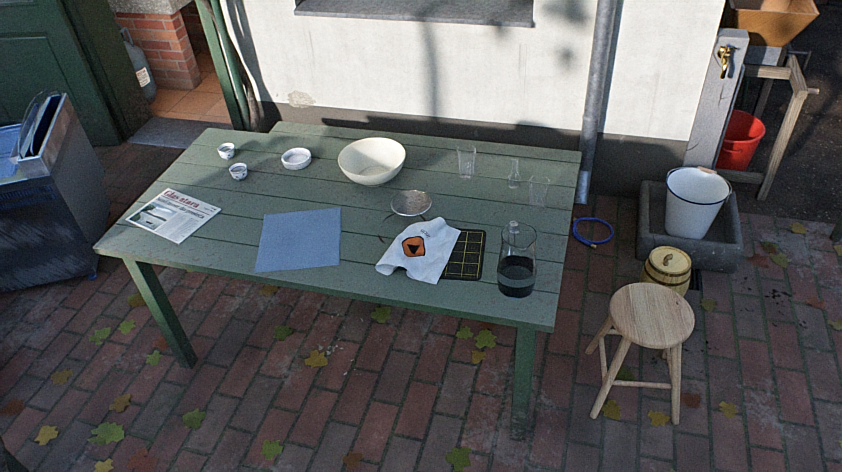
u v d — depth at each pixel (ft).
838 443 7.199
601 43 8.833
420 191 7.344
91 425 8.050
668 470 7.114
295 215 7.155
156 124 13.815
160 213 7.326
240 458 7.577
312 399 8.161
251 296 9.647
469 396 8.047
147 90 14.271
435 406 7.967
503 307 5.916
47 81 12.297
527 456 7.367
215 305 9.549
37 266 9.666
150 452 7.706
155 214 7.318
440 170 7.649
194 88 15.001
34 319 9.557
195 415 8.057
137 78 13.422
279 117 11.806
